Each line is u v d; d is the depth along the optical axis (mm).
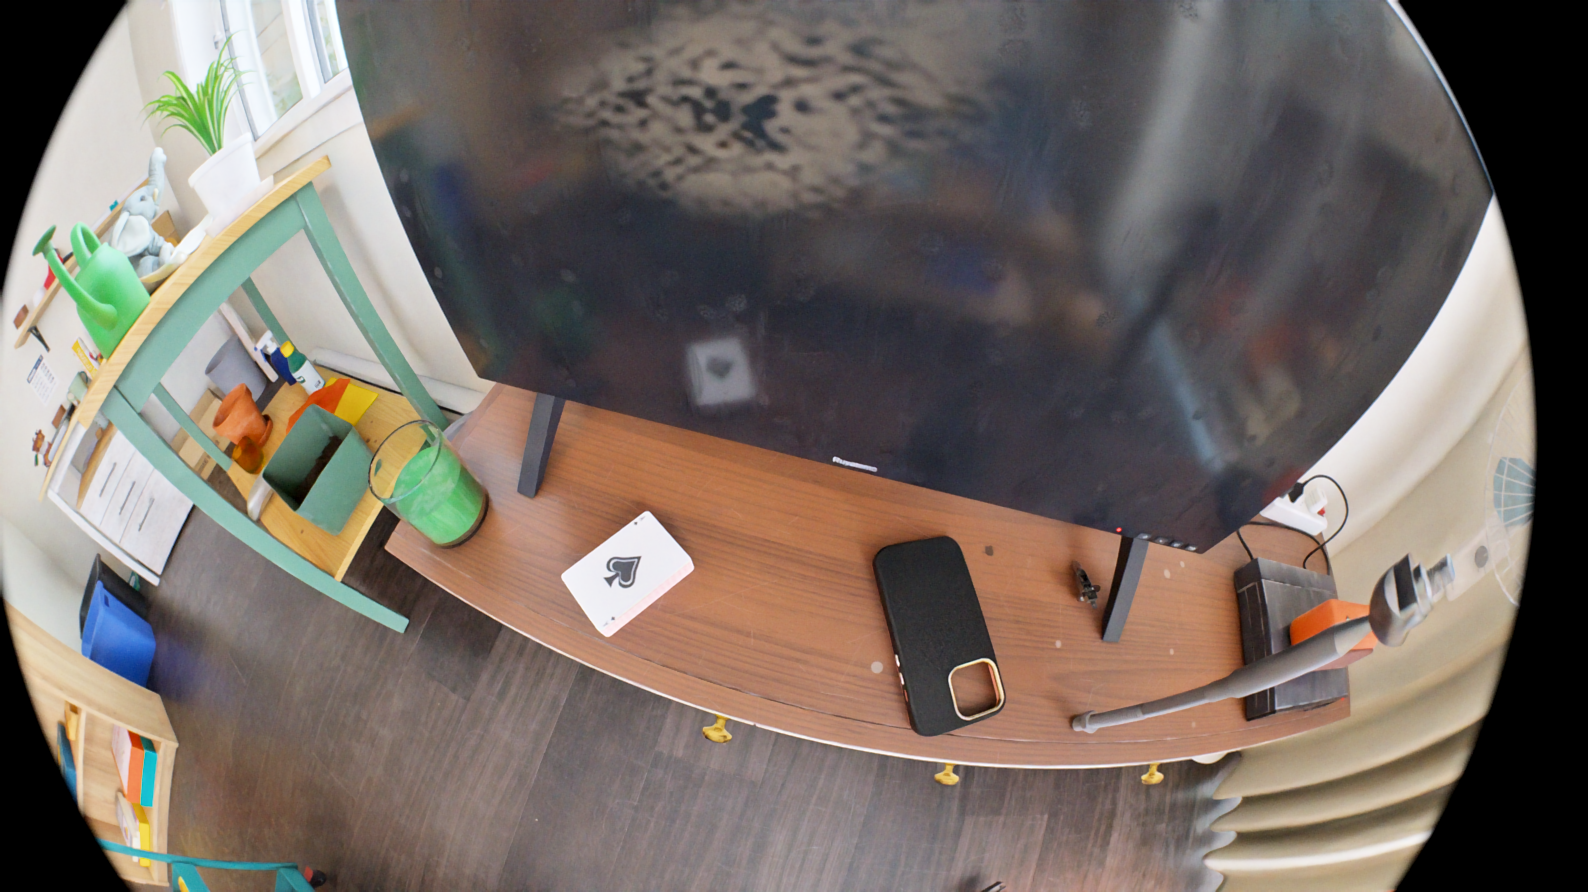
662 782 595
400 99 151
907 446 283
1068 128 111
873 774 608
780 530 352
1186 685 243
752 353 258
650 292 241
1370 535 284
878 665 287
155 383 165
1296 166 60
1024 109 113
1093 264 149
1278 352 122
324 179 433
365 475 618
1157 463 216
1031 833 500
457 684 657
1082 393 203
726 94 142
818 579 327
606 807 558
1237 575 291
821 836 542
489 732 611
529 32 124
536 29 123
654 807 566
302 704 534
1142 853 402
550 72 141
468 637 718
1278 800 250
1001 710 252
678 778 602
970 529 352
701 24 118
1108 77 87
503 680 677
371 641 673
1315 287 86
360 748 522
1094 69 88
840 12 105
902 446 284
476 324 308
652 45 128
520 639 730
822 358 245
